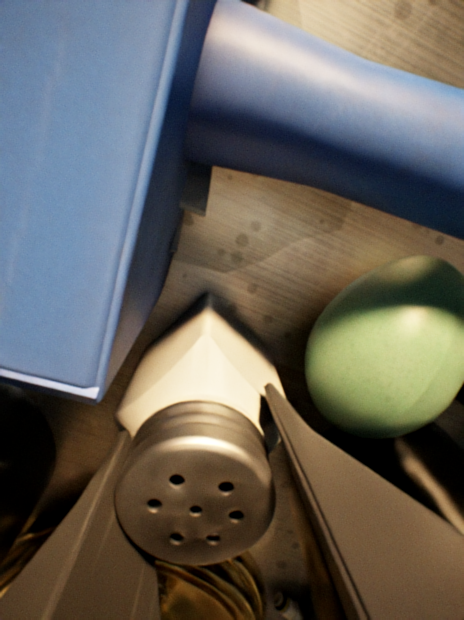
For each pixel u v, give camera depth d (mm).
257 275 168
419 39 141
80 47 55
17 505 155
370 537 56
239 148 94
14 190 61
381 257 167
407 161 90
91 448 194
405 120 87
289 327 176
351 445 175
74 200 62
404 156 89
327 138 90
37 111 57
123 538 91
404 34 141
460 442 199
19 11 53
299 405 189
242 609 196
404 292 126
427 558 51
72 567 71
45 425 185
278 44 83
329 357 133
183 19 56
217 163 104
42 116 58
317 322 149
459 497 135
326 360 135
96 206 62
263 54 82
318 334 143
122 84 57
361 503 62
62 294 67
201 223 160
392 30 140
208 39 80
